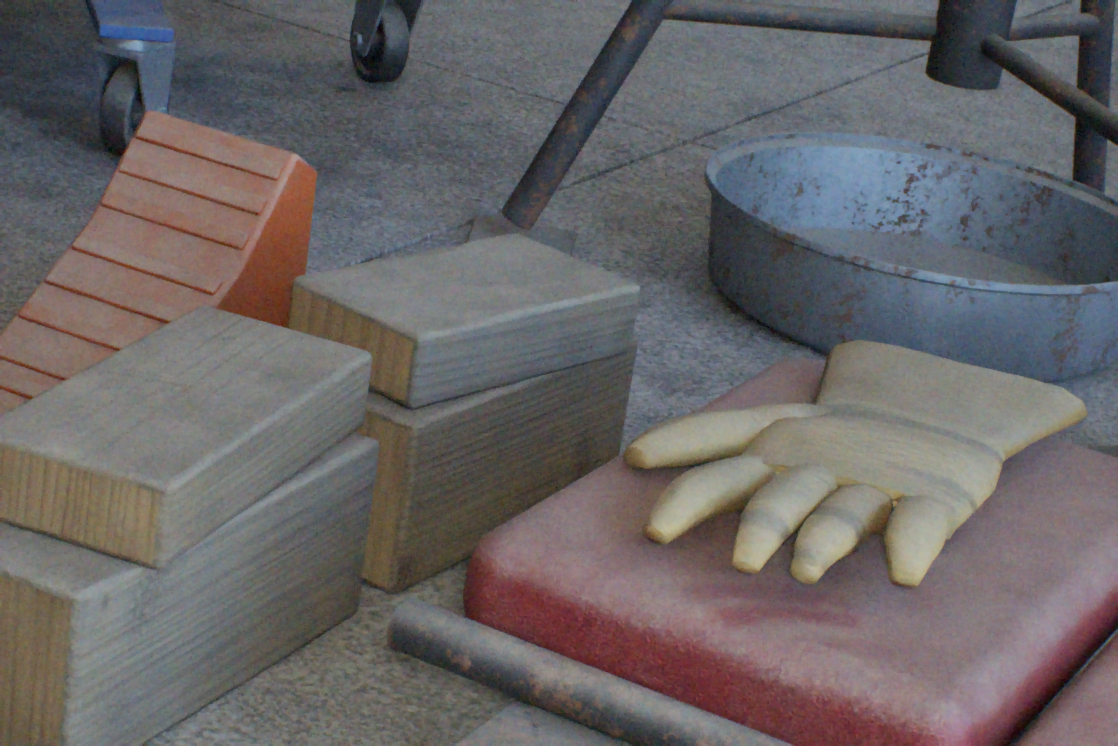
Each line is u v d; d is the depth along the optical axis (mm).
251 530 1110
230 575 1105
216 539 1086
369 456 1186
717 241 1710
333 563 1186
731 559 1039
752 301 1673
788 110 2206
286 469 1126
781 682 977
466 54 2223
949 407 1169
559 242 1767
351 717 1134
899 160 1870
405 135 1971
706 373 1592
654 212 1882
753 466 1072
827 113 2216
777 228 1630
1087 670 1046
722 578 1021
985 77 1679
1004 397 1187
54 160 1792
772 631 987
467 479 1270
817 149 1852
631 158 2003
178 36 2141
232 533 1096
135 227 1418
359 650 1192
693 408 1534
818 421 1118
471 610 1038
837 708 967
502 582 1026
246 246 1396
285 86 2049
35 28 2100
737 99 2216
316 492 1152
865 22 1687
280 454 1116
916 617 1014
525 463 1314
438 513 1257
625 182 1941
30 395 1341
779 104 2221
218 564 1094
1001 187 1859
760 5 1694
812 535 1010
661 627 997
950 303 1602
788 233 1624
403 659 1190
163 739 1093
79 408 1078
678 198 1923
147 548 1032
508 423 1287
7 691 1037
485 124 2031
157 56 1789
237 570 1109
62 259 1412
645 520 1062
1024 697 1006
